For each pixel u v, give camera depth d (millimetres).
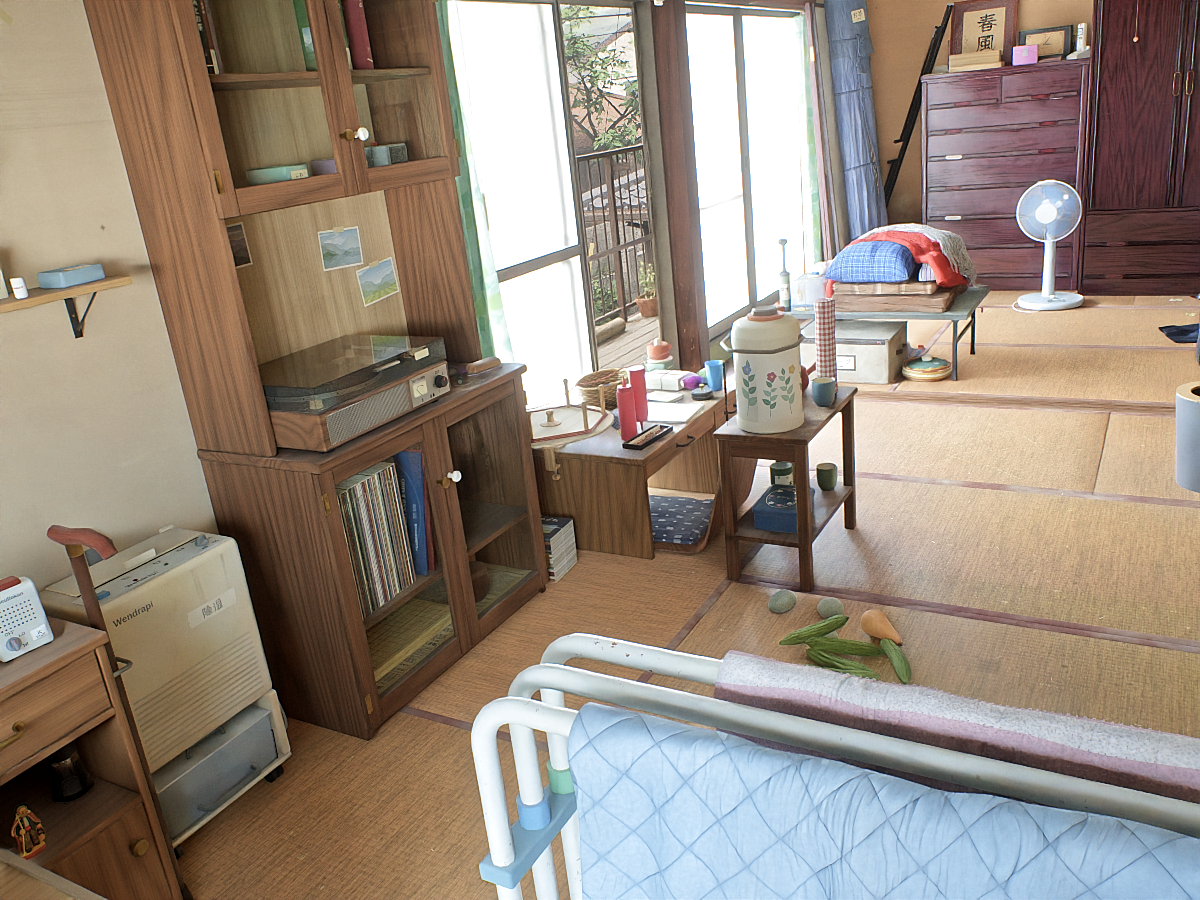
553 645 788
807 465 2607
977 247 6046
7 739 1439
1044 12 5838
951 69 5825
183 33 1818
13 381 1885
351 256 2586
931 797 554
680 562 2985
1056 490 3187
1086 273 5671
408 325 2793
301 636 2266
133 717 1706
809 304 4779
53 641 1567
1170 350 4515
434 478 2382
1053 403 4002
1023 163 5778
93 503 2046
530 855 774
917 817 548
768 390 2586
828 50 5751
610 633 2627
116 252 2049
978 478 3351
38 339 1921
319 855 1934
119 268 2057
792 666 691
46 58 1894
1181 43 5083
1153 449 3429
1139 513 2968
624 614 2717
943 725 626
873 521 3115
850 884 568
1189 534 2808
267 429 2084
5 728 1461
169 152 1938
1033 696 2172
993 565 2758
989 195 5927
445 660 2475
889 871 553
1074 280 5850
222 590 1976
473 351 2708
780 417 2610
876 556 2886
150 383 2141
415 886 1828
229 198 1933
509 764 2141
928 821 545
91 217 1996
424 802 2052
